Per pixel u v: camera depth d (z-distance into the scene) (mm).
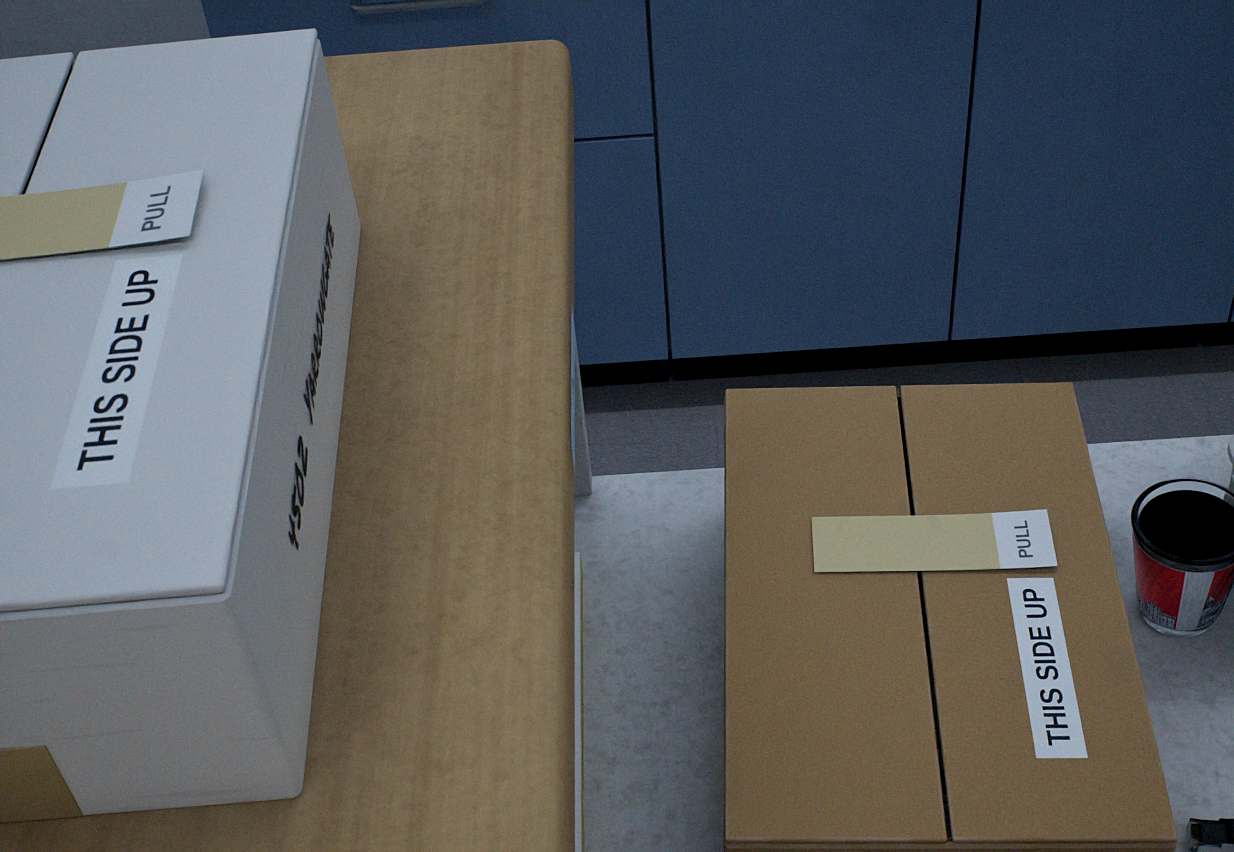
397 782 387
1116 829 545
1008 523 647
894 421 699
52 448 367
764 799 564
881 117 1830
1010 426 692
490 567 436
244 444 364
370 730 399
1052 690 589
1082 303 2024
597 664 712
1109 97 1817
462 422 479
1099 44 1770
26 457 365
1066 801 554
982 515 652
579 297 2000
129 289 409
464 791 384
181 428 369
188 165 450
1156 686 681
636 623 727
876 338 2057
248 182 441
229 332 393
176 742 367
